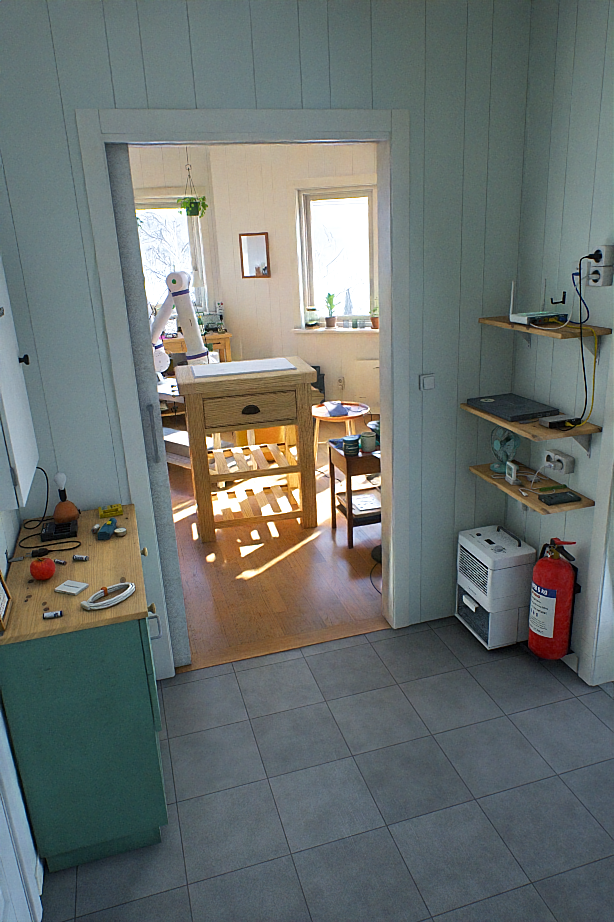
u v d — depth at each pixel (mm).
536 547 2800
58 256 2158
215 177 6311
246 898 1801
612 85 2060
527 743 2292
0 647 1650
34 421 2289
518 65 2402
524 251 2604
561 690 2544
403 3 2229
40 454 2327
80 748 1799
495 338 2706
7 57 1962
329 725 2422
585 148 2208
